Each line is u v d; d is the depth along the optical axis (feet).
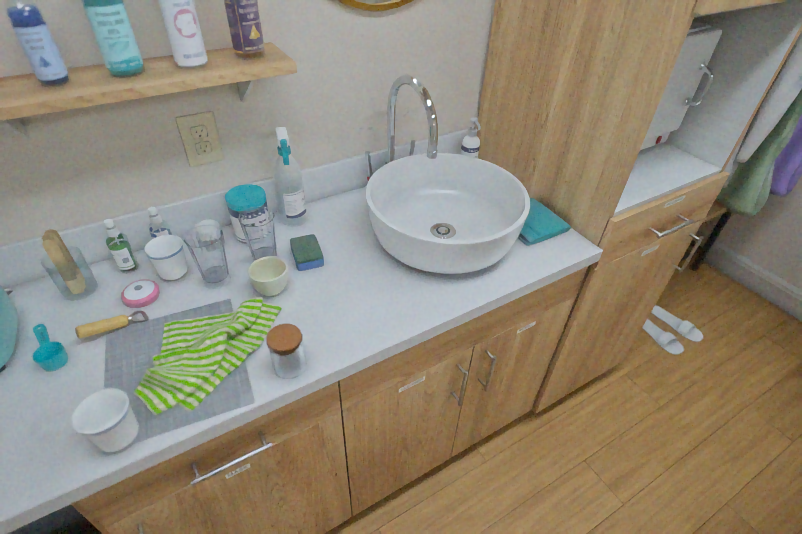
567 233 4.124
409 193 4.265
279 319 3.263
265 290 3.304
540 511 5.178
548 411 6.120
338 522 4.656
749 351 6.989
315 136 4.052
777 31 3.735
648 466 5.605
